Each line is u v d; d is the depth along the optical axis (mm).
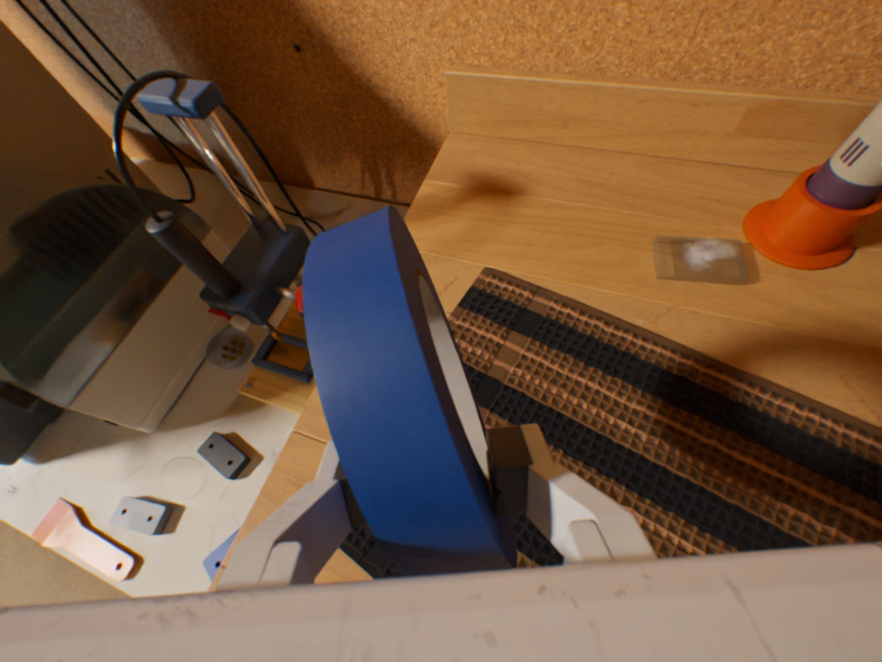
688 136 380
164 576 407
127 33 537
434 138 510
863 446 254
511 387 302
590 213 382
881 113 248
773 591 55
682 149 393
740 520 242
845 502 240
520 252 369
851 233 332
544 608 55
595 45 361
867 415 266
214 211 681
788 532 236
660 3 320
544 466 91
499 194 409
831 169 285
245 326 360
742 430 267
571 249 364
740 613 52
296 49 469
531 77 385
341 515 95
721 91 341
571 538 73
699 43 333
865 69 312
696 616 53
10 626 59
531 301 338
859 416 266
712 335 307
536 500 93
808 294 314
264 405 488
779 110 337
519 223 387
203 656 53
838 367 284
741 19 312
